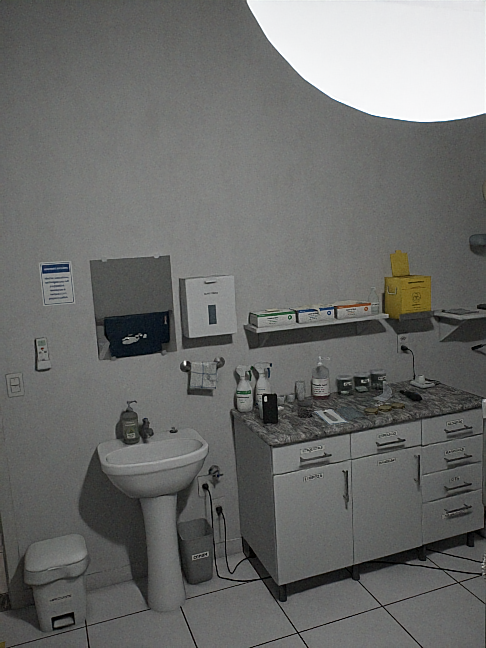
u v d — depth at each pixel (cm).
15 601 283.2
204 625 264.7
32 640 260.9
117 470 255.3
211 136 288.1
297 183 307.6
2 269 262.5
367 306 314.8
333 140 311.6
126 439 280.6
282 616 268.0
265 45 291.6
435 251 344.4
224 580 298.6
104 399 286.6
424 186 335.7
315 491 271.9
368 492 282.8
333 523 277.9
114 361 285.9
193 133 284.8
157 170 281.0
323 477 272.3
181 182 285.9
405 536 294.5
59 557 262.8
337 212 318.2
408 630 254.2
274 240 307.3
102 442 286.2
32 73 256.3
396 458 285.7
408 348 346.8
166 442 284.7
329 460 272.4
